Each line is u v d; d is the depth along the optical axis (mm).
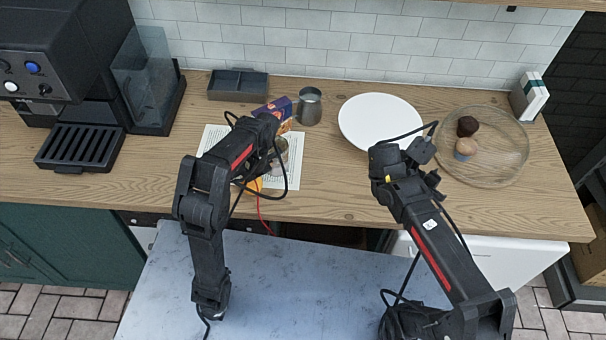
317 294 976
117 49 1156
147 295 960
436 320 656
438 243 619
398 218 705
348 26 1313
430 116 1387
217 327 920
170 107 1298
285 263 1023
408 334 786
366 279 1005
